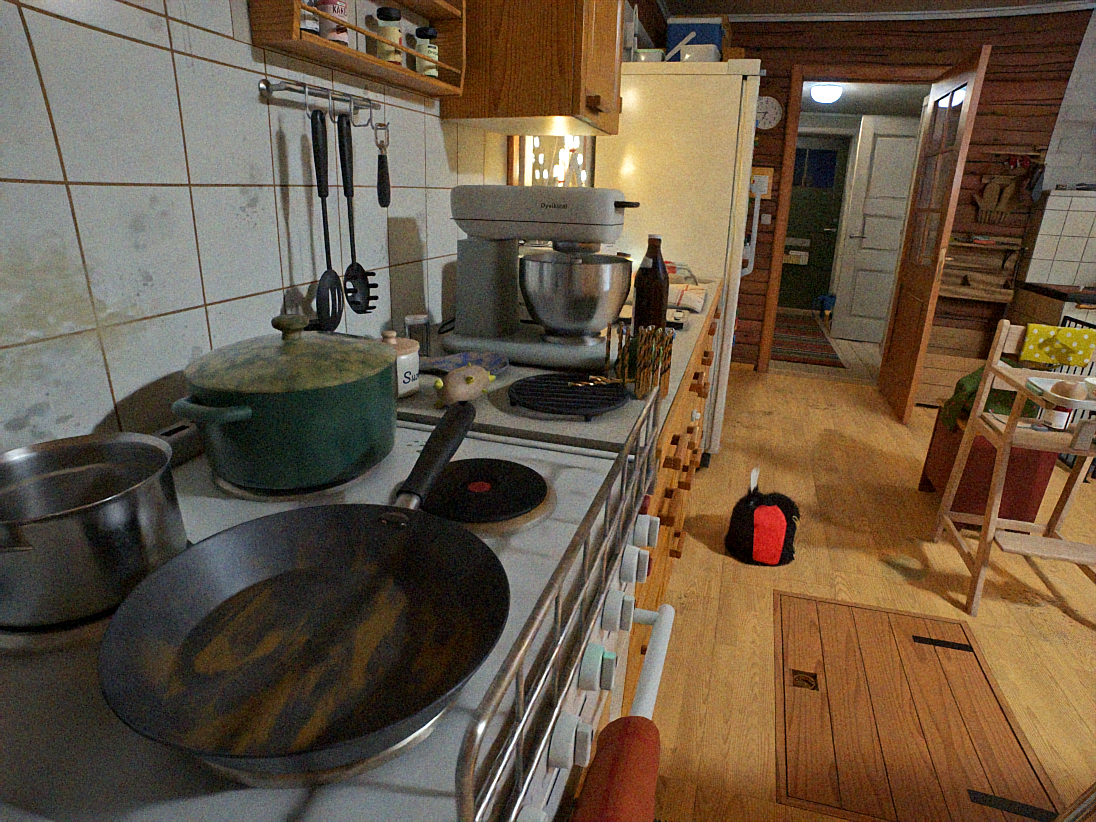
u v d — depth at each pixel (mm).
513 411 862
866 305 5565
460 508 594
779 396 3926
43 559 383
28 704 355
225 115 741
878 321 5575
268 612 423
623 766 499
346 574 474
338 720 336
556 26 1137
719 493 2595
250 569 455
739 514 2091
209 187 737
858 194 5268
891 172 5128
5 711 350
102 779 311
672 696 1503
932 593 1917
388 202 1000
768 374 4423
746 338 4423
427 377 1005
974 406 2004
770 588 1950
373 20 997
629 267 1059
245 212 803
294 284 924
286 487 609
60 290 579
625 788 477
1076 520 2404
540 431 793
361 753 301
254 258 834
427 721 329
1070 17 3243
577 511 629
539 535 582
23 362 555
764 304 4303
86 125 579
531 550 557
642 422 554
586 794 500
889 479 2760
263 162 819
